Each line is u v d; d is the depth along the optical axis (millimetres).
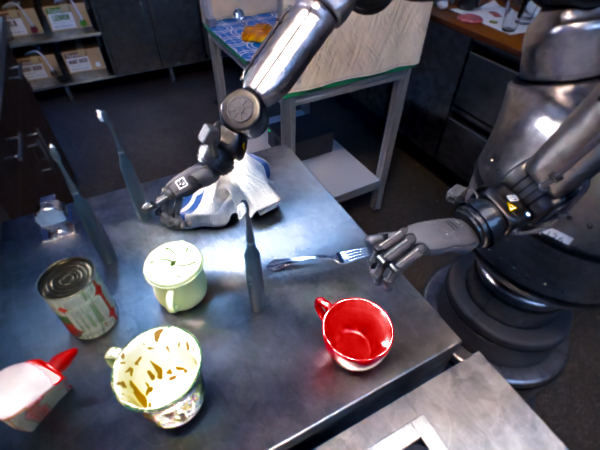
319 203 806
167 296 548
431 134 2043
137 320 602
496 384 534
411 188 2225
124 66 2908
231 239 729
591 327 1580
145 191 829
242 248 713
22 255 696
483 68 1639
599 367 1457
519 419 501
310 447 555
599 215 560
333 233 743
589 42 580
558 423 1313
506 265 724
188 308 601
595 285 640
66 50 2856
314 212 785
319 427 507
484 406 512
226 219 748
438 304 1070
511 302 860
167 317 606
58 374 462
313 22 574
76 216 771
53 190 1497
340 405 512
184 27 2931
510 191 473
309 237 734
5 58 1483
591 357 1486
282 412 505
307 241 727
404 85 1572
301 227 754
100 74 2943
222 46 1731
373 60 1375
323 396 520
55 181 1588
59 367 478
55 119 2759
